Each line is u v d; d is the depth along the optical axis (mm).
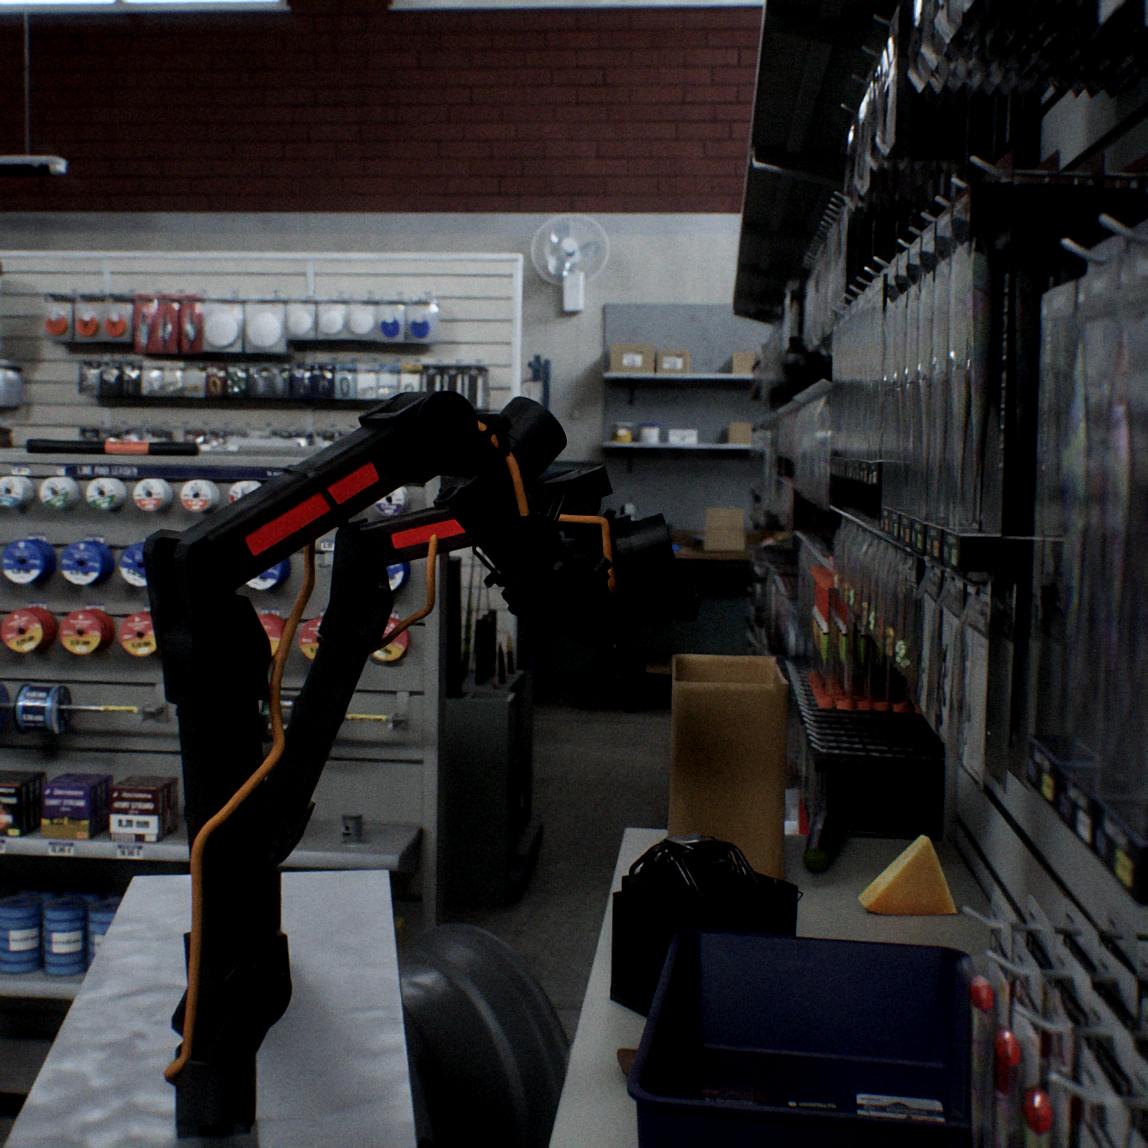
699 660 2120
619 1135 1217
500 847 4644
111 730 3207
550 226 8582
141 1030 1349
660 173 8503
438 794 3155
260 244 8751
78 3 8784
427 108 8604
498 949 2568
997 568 963
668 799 6080
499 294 6807
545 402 8609
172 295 6774
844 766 2216
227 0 8723
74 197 8839
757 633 5760
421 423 1208
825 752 2253
